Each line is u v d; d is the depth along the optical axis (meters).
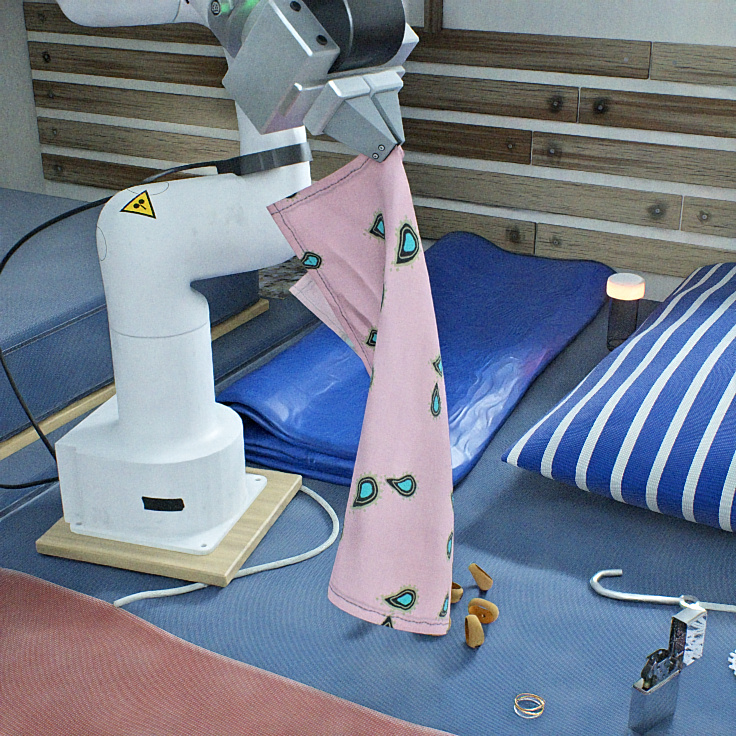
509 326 1.325
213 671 0.814
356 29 0.592
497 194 1.578
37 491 1.068
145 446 0.927
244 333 1.408
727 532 0.982
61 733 0.756
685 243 1.477
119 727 0.759
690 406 0.989
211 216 0.878
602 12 1.428
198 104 1.770
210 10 0.619
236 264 0.905
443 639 0.849
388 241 0.632
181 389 0.913
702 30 1.378
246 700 0.784
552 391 1.247
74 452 0.939
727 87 1.387
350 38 0.592
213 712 0.774
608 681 0.804
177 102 1.788
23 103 1.918
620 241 1.516
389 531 0.645
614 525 0.994
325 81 0.611
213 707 0.779
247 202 0.892
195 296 0.905
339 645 0.843
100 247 0.877
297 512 1.017
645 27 1.409
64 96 1.896
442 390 0.659
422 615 0.661
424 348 0.639
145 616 0.877
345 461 1.052
